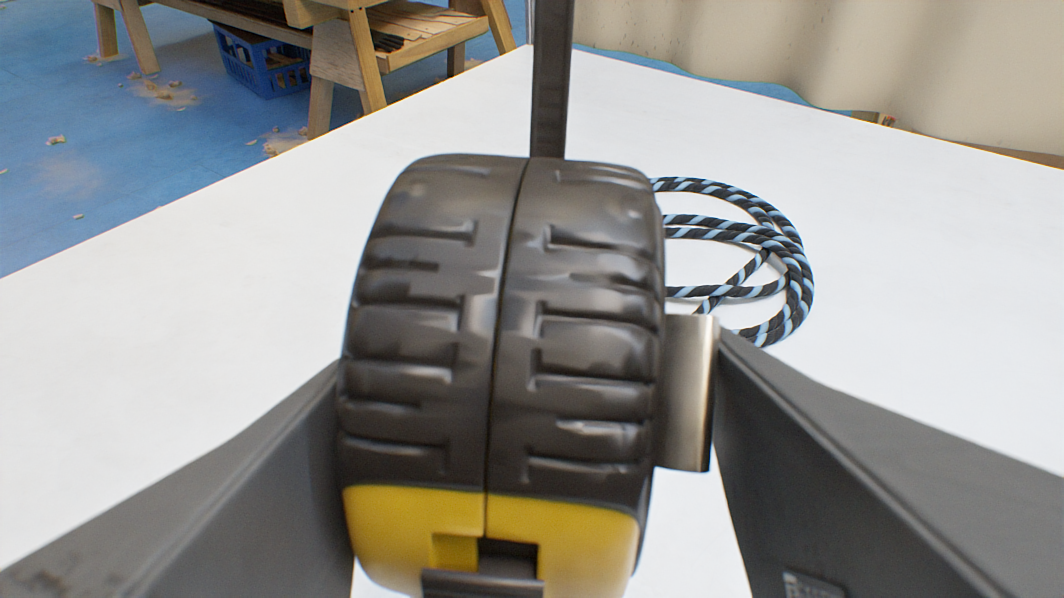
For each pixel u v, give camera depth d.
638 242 0.083
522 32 3.663
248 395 0.378
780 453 0.075
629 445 0.076
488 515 0.080
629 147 0.602
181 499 0.065
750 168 0.570
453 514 0.081
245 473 0.070
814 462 0.066
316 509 0.085
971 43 0.560
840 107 0.655
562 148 0.132
